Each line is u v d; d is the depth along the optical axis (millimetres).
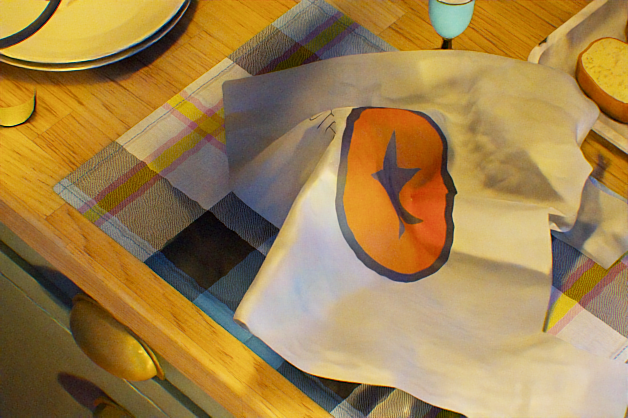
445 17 1211
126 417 1367
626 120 1226
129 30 1268
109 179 1200
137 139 1224
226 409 1220
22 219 1187
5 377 1602
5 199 1191
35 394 1562
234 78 1262
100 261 1155
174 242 1162
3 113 1236
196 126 1232
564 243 1162
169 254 1156
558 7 1310
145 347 1234
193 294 1136
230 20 1302
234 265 1151
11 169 1207
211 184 1197
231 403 1108
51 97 1251
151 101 1249
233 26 1298
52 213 1182
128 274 1148
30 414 1618
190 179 1200
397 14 1306
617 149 1218
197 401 1254
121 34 1266
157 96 1252
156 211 1181
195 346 1110
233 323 1121
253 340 1112
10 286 1389
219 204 1183
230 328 1118
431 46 1284
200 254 1157
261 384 1091
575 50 1276
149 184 1197
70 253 1161
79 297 1272
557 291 1136
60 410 1534
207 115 1239
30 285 1349
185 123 1234
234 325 1120
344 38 1288
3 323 1497
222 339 1114
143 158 1212
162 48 1283
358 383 1090
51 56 1242
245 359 1104
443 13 1209
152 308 1130
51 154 1216
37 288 1341
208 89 1255
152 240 1164
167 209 1183
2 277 1390
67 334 1357
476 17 1304
